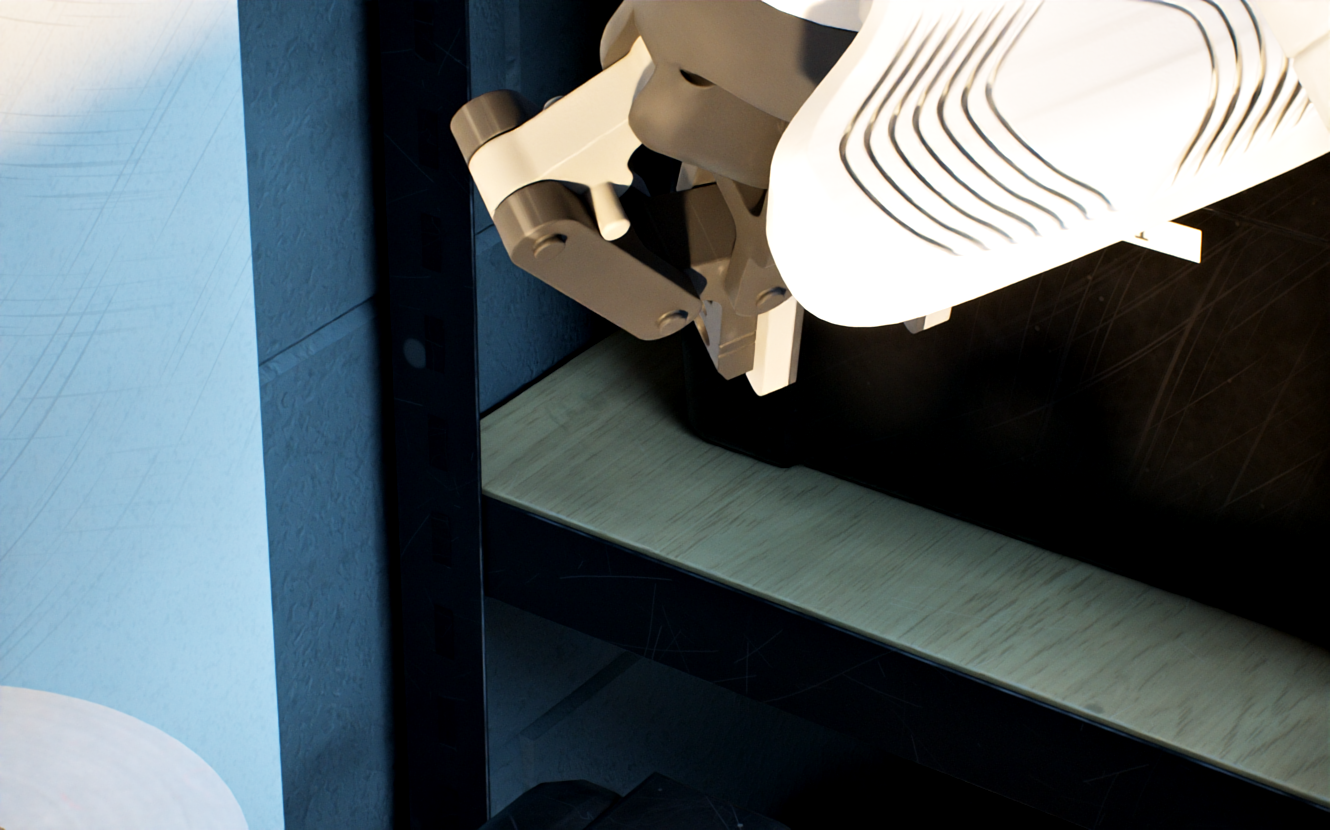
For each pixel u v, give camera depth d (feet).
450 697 4.582
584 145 1.903
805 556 4.301
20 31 2.774
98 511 2.996
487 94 1.928
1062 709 4.043
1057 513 4.268
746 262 2.039
